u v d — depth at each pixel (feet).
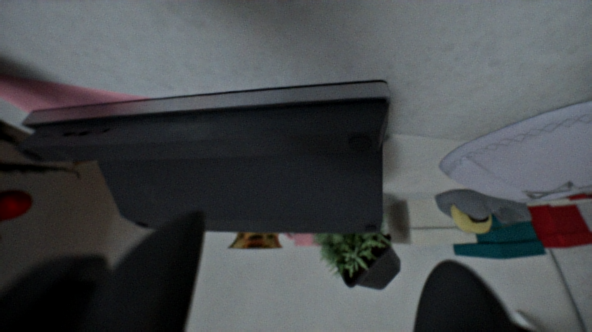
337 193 0.435
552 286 1.823
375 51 0.263
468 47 0.255
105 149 0.301
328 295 1.412
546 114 0.386
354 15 0.219
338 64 0.283
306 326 1.290
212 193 0.460
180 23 0.223
